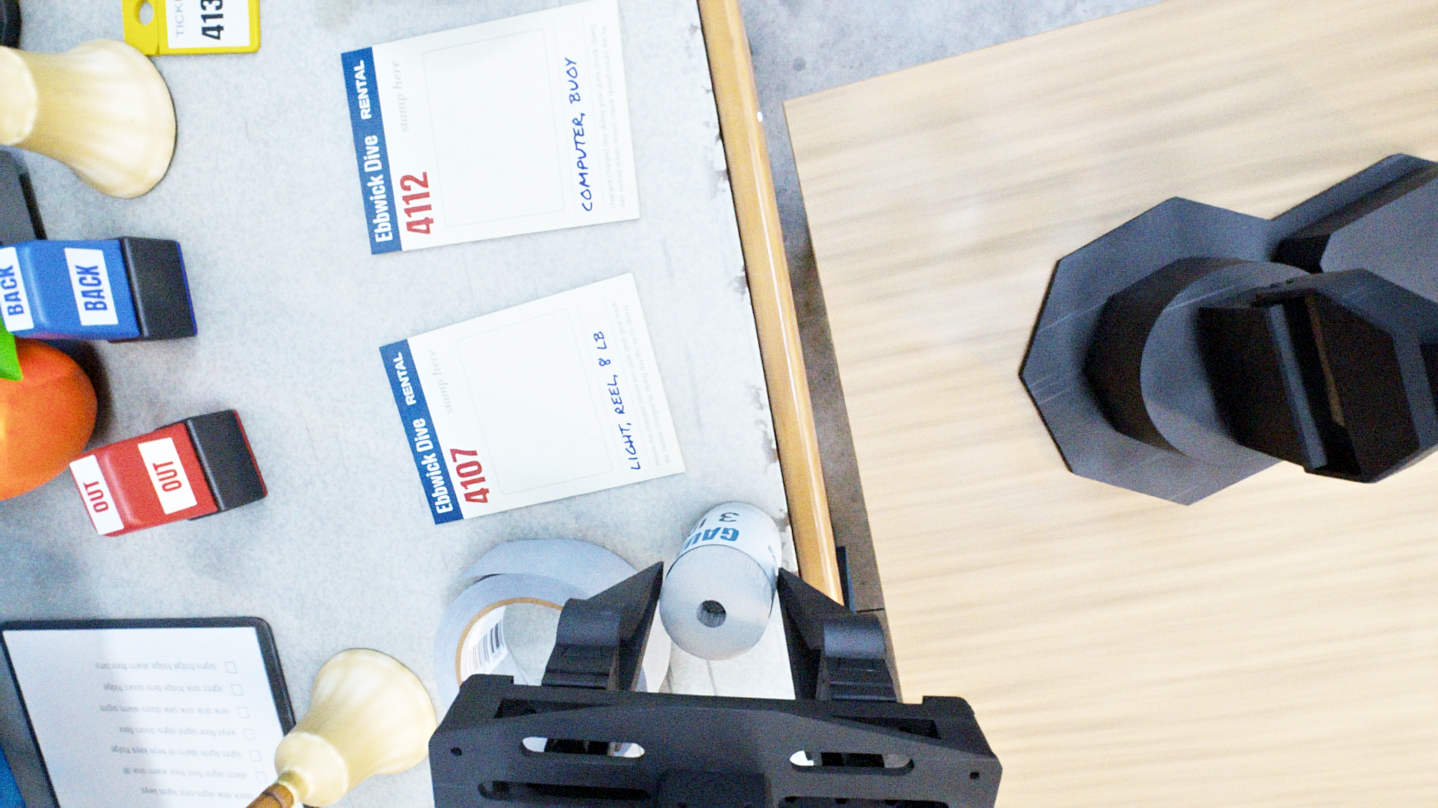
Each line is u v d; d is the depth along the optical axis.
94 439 0.372
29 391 0.309
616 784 0.163
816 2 1.105
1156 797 0.502
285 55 0.313
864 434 0.488
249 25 0.310
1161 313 0.367
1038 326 0.448
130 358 0.358
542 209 0.304
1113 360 0.405
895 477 0.490
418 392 0.331
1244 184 0.420
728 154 0.291
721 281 0.300
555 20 0.288
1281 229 0.413
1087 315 0.441
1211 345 0.365
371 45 0.306
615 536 0.330
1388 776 0.471
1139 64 0.418
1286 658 0.468
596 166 0.297
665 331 0.308
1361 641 0.458
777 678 0.330
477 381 0.324
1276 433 0.333
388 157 0.311
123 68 0.312
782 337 0.300
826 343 1.204
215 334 0.347
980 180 0.445
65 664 0.402
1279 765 0.482
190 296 0.345
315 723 0.327
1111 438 0.453
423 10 0.299
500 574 0.294
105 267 0.302
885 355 0.476
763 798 0.154
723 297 0.301
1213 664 0.477
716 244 0.297
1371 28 0.393
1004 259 0.452
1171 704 0.487
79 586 0.395
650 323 0.308
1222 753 0.488
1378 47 0.394
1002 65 0.430
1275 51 0.404
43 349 0.327
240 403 0.352
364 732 0.335
